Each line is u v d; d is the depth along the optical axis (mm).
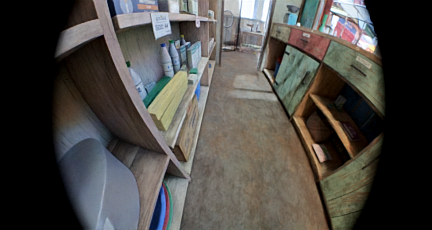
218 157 733
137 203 169
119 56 110
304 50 759
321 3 739
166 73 575
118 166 165
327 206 383
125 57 338
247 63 2285
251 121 1005
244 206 506
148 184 220
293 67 949
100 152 129
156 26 179
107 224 69
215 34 1635
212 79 1599
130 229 118
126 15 102
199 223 437
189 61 691
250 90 1427
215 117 1023
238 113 1080
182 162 583
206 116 1027
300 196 501
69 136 121
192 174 634
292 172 632
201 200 526
